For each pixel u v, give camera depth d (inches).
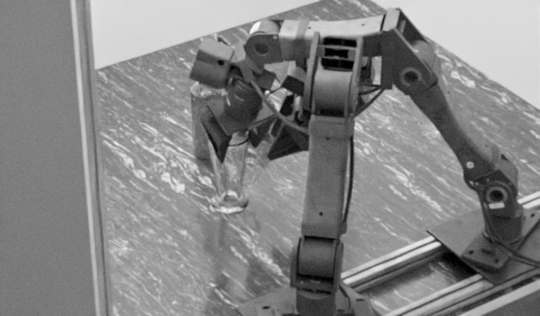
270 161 114.96
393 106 121.77
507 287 102.26
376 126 119.23
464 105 121.97
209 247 105.81
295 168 114.18
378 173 113.69
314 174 93.97
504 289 102.08
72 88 73.98
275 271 103.57
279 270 103.67
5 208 88.84
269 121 104.85
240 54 100.10
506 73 123.60
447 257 105.02
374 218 108.84
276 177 113.16
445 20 128.49
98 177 76.77
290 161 114.98
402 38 95.90
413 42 98.47
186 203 110.26
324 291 95.39
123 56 127.41
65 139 76.95
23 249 88.34
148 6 126.44
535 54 119.70
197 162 114.78
